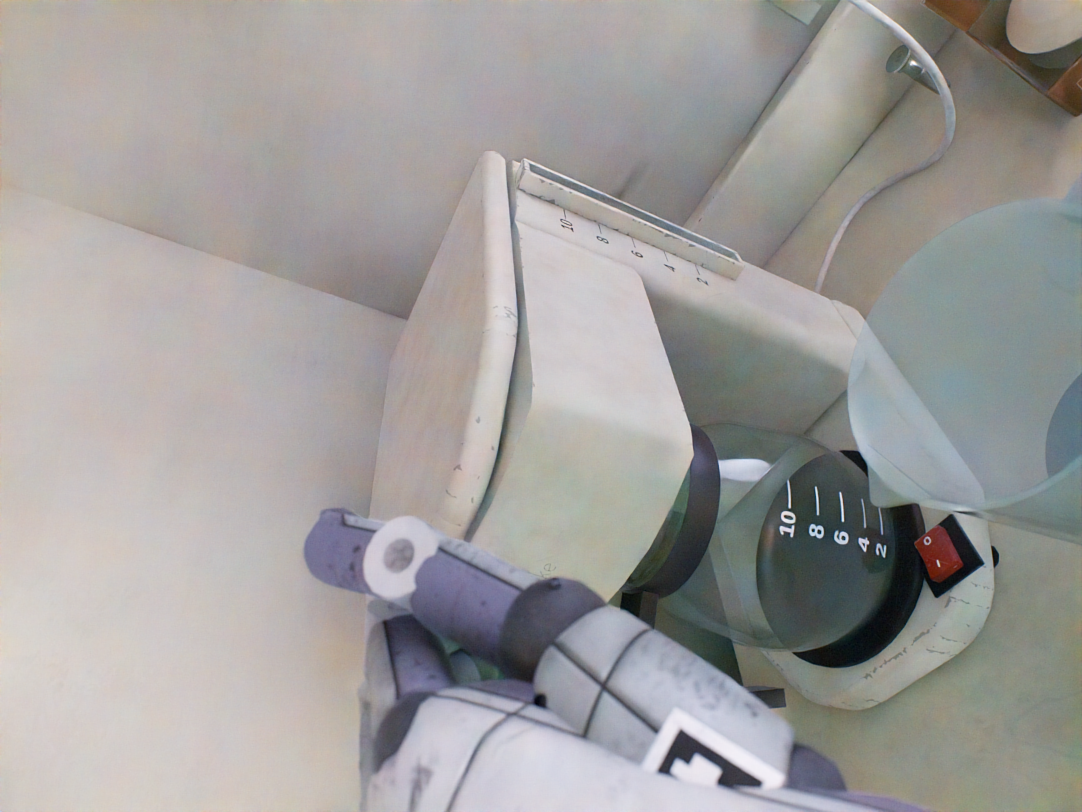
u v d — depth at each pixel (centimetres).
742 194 63.3
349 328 70.7
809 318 48.0
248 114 59.8
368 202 66.0
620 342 33.7
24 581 42.4
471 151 63.1
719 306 44.1
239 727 42.4
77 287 59.0
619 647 11.2
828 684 43.6
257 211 66.1
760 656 54.3
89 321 57.3
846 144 60.4
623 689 10.5
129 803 37.5
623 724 10.2
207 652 44.5
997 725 37.0
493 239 35.7
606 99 60.5
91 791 37.1
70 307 57.4
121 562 45.8
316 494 56.0
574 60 58.1
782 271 66.1
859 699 42.1
